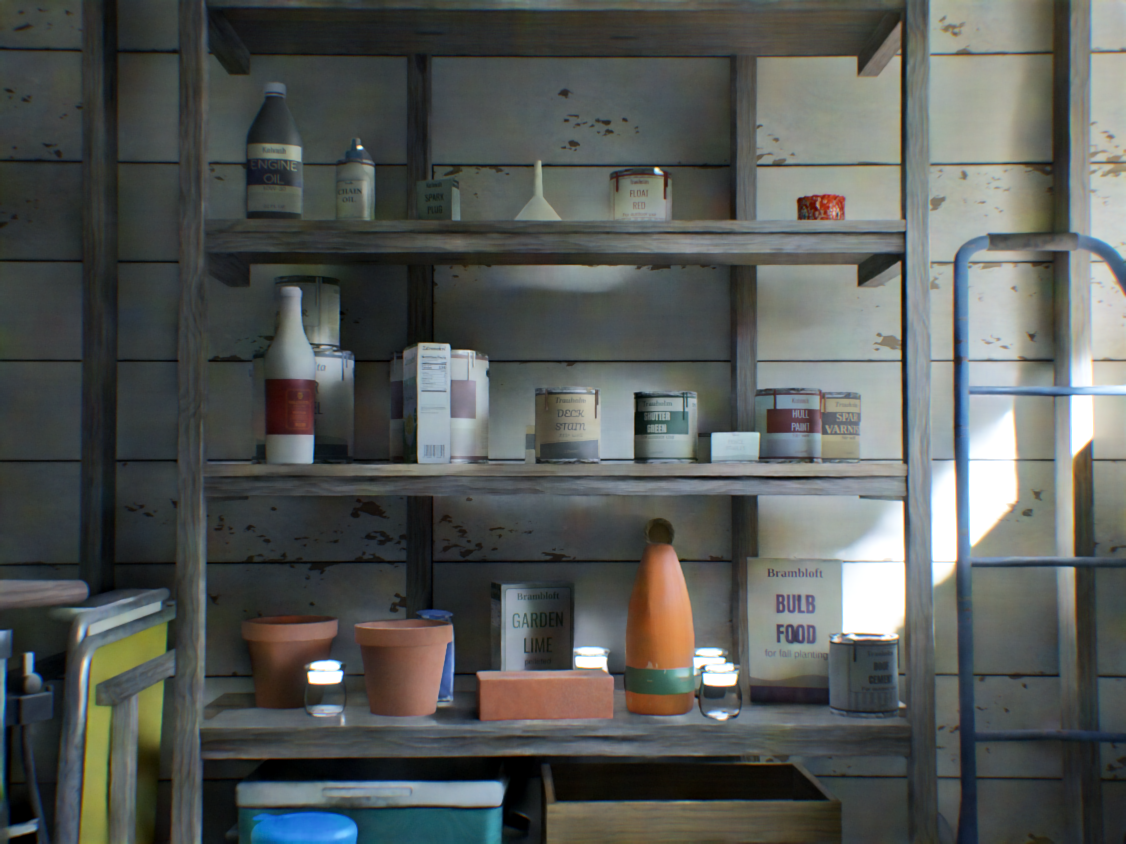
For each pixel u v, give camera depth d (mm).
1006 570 2742
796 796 2562
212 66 2754
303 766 2432
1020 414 2750
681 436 2479
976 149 2767
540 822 2713
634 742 2281
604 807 2275
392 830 2304
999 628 2738
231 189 2746
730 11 2331
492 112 2759
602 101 2762
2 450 2723
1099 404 2752
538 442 2400
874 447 2744
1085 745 2640
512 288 2747
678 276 2752
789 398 2398
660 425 2475
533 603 2484
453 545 2729
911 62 2317
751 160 2670
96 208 2651
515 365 2740
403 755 2275
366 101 2756
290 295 2351
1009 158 2767
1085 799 2637
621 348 2745
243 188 2746
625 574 2732
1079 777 2640
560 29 2521
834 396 2519
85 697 2022
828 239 2313
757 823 2285
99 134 2656
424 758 2492
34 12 2754
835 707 2364
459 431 2438
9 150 2744
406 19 2469
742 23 2497
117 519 2722
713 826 2282
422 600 2634
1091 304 2760
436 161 2754
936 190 2765
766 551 2737
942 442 2746
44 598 1664
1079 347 2666
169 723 2711
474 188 2754
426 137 2664
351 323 2742
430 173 2719
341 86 2756
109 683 2100
